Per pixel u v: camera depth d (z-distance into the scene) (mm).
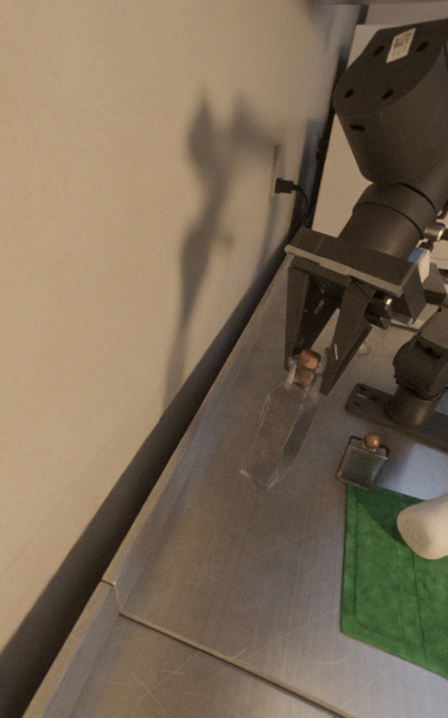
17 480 255
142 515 360
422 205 258
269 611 350
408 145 223
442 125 221
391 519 435
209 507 438
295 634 336
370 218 267
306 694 303
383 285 244
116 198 289
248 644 327
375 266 250
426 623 348
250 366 684
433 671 322
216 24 387
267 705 296
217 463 494
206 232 508
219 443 523
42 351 249
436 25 202
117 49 251
